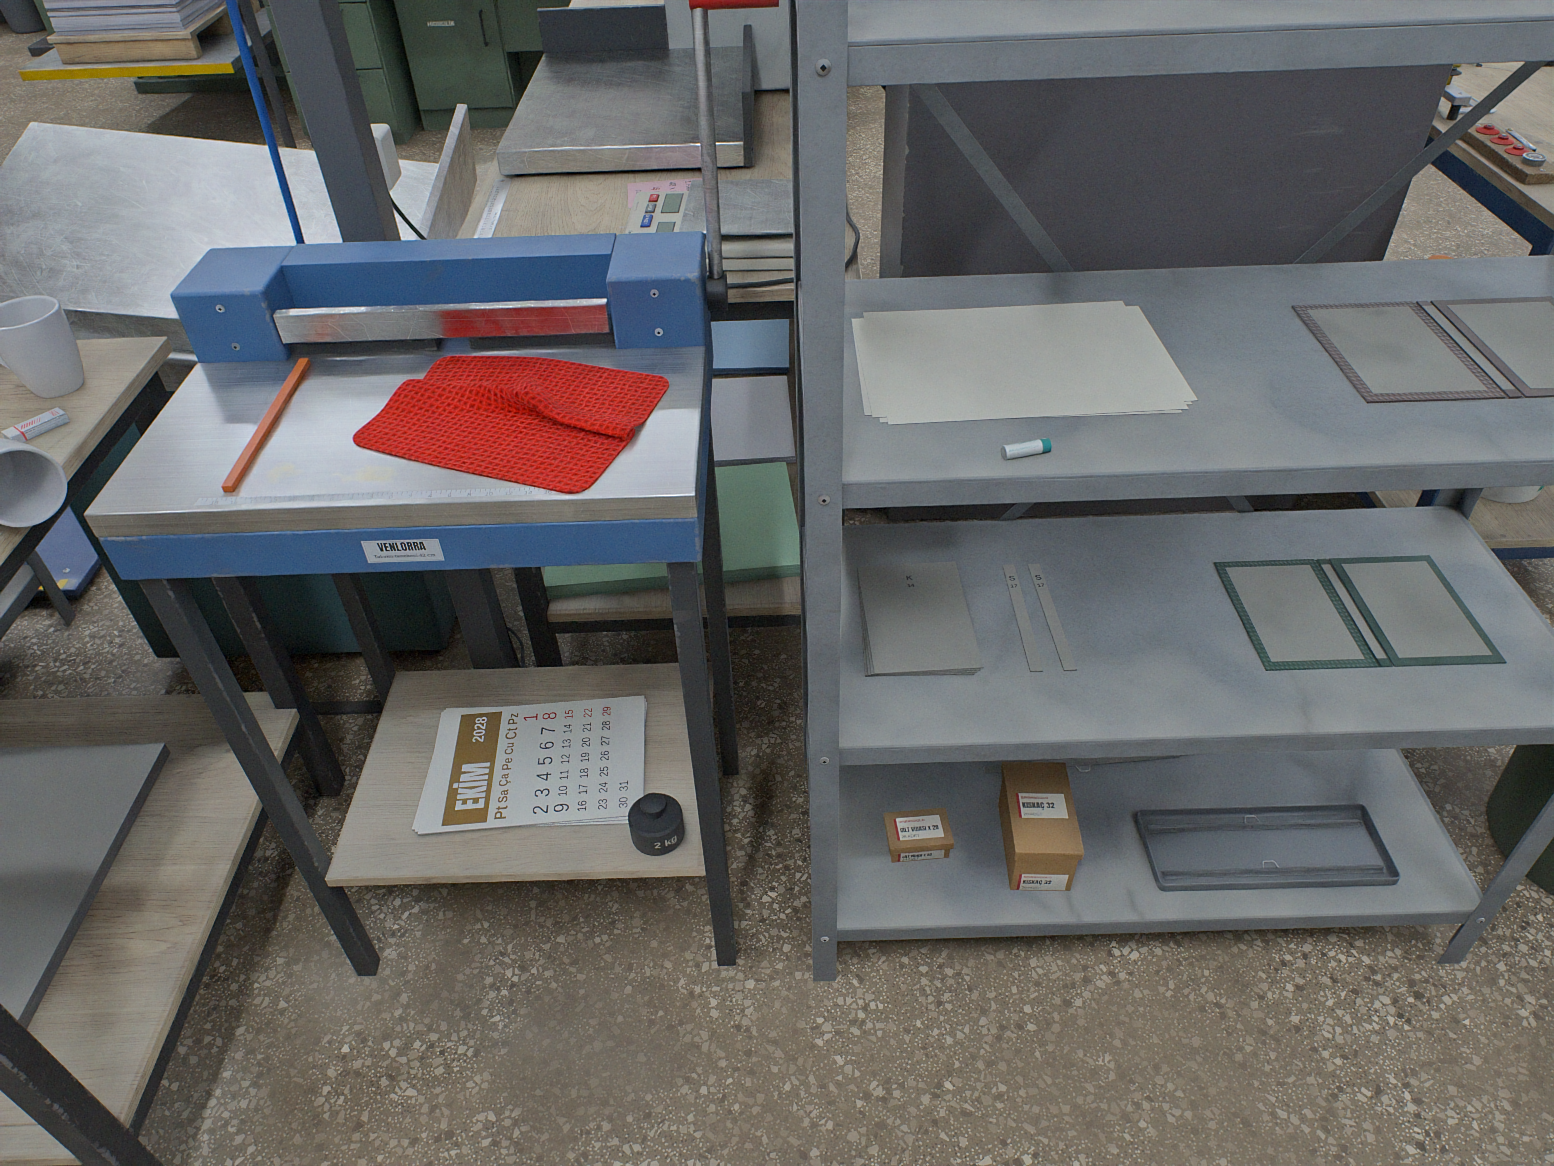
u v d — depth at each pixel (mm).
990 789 1789
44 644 2326
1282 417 1130
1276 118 1957
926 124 1956
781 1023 1647
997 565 1581
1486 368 1183
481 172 4285
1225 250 2121
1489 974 1671
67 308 1610
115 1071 1377
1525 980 1662
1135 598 1519
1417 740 1338
